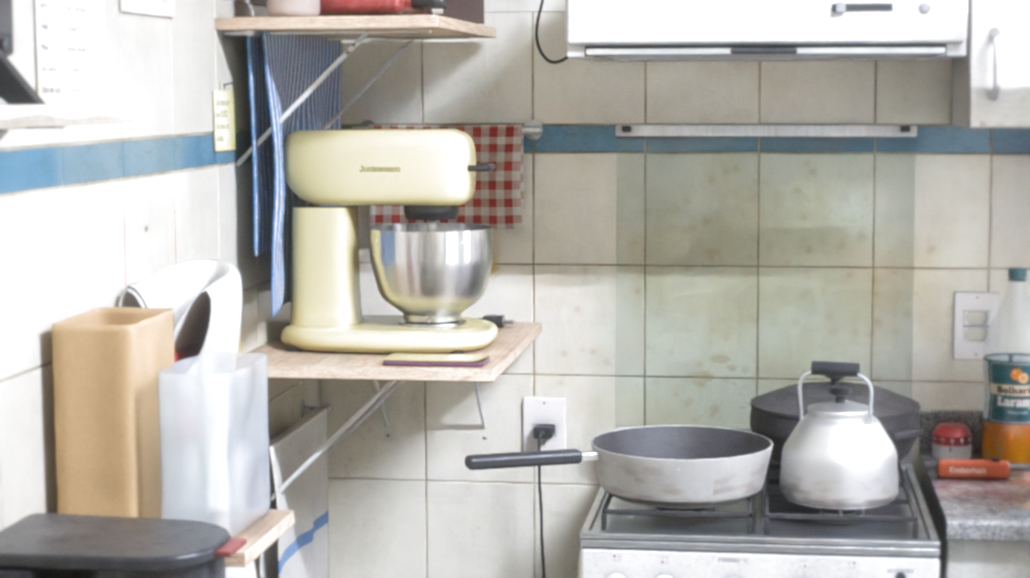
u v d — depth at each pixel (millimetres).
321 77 2780
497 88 3245
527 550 3325
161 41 2461
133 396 2054
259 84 2812
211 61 2681
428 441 3330
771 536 2642
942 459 2962
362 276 3316
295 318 2929
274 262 2792
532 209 3261
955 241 3161
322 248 2910
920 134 3150
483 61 3244
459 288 2869
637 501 2713
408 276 2854
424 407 3326
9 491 1983
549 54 3226
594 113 3226
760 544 2638
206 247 2668
